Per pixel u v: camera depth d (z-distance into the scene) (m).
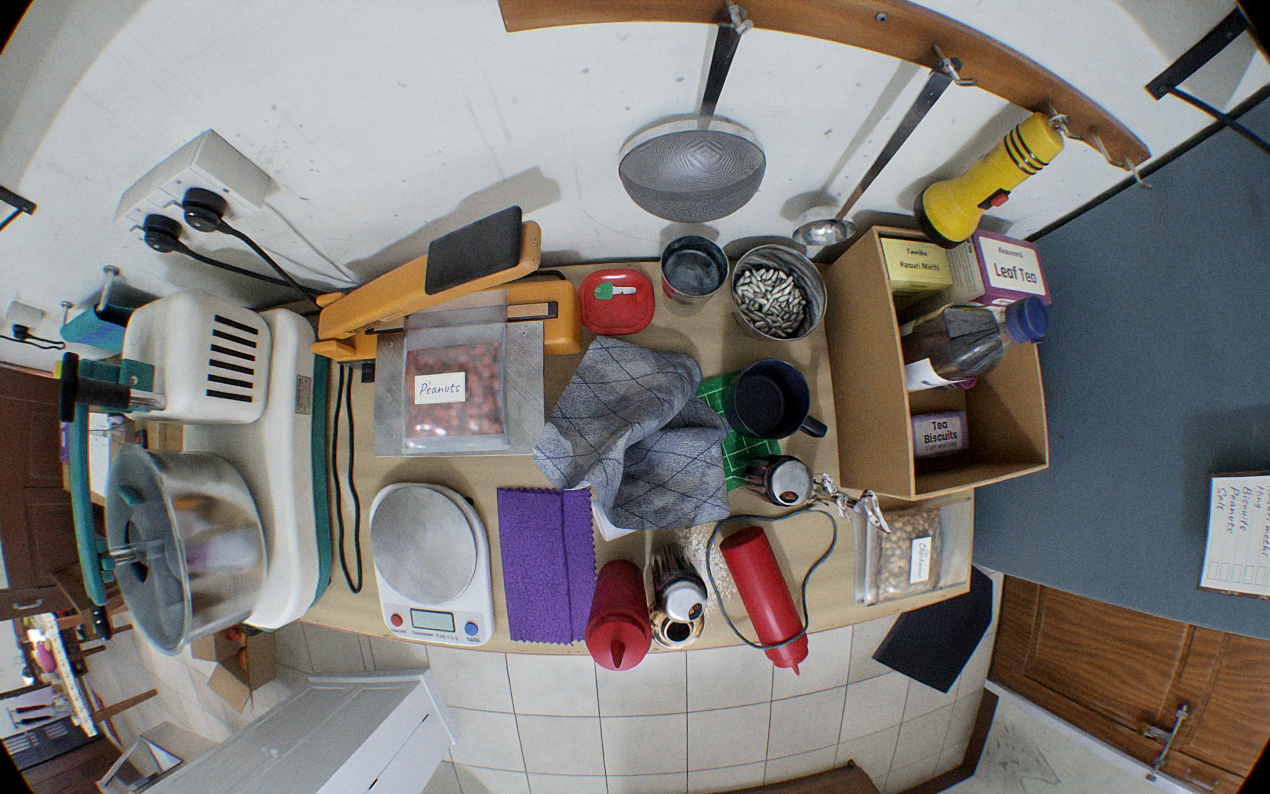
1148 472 0.214
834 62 0.202
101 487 0.490
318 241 0.377
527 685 1.180
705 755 1.150
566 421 0.426
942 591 0.462
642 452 0.461
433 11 0.153
